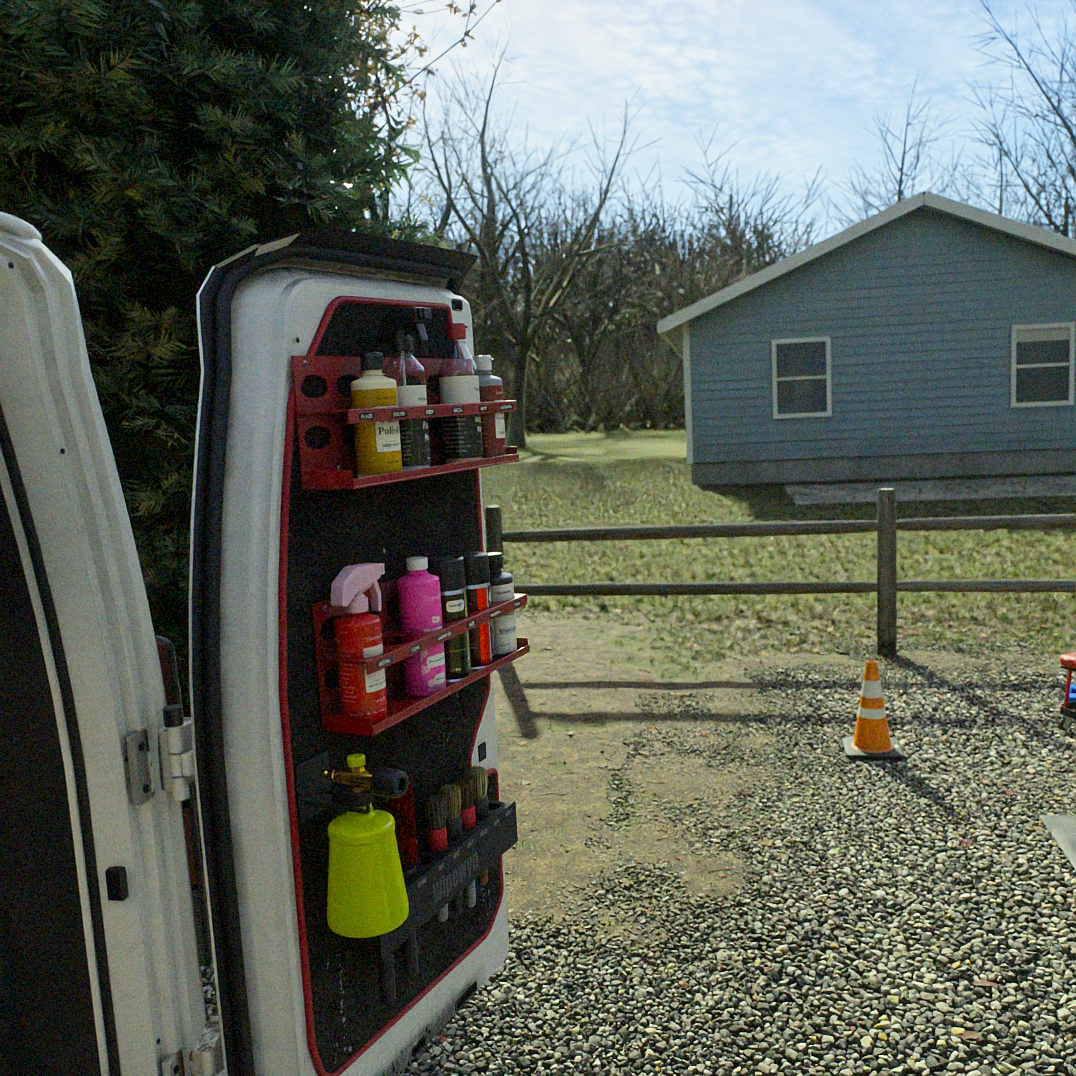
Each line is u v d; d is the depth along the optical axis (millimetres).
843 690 6186
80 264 3714
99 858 1405
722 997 3140
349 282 1558
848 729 5509
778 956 3361
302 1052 1476
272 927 1451
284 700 1417
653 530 7131
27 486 1284
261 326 1426
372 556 1602
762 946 3416
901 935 3433
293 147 4164
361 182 4608
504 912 2020
